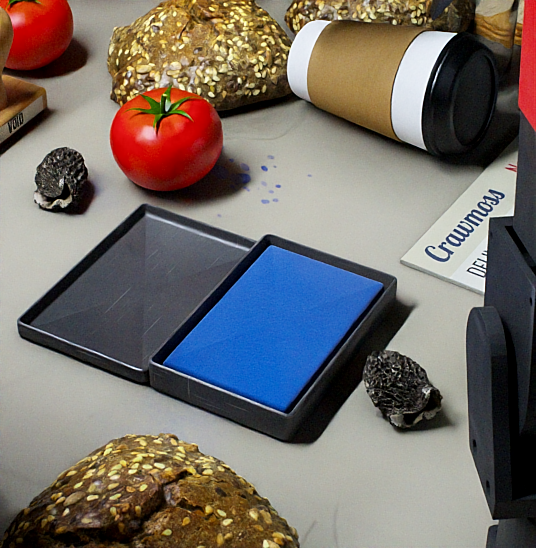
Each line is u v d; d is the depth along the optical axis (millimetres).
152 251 734
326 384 652
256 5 870
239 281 699
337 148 814
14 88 826
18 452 628
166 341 661
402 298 713
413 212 768
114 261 727
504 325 520
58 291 706
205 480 568
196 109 758
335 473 621
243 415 637
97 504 548
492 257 530
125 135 753
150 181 756
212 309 682
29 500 607
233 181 788
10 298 709
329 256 713
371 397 643
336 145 817
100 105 846
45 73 872
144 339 682
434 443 636
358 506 606
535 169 489
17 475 618
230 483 573
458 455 630
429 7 883
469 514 604
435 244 742
